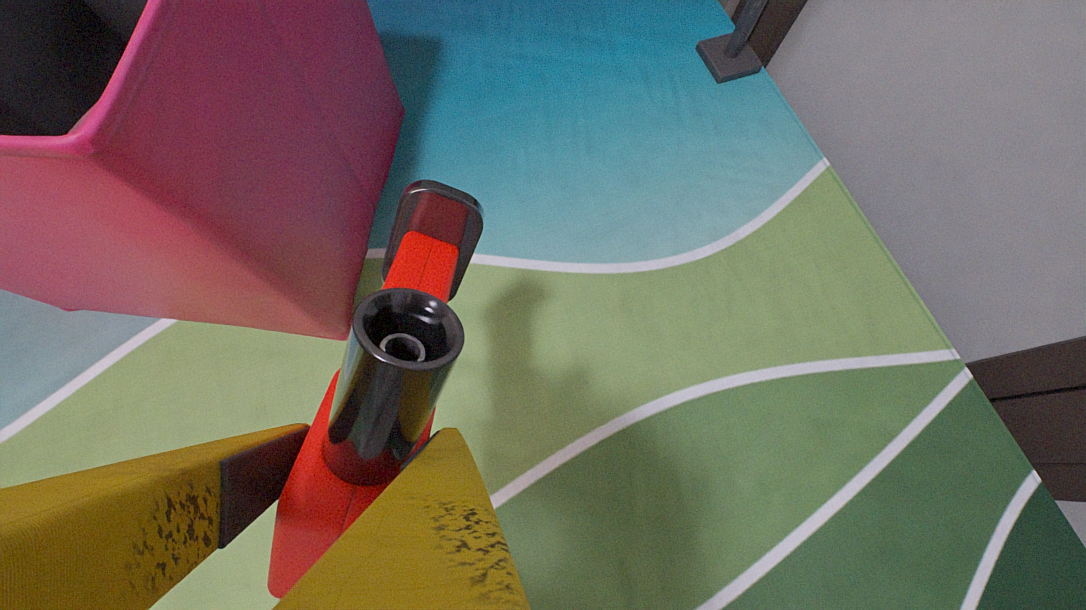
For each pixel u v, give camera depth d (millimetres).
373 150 435
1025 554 394
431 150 494
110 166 175
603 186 491
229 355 413
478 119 511
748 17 496
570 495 391
